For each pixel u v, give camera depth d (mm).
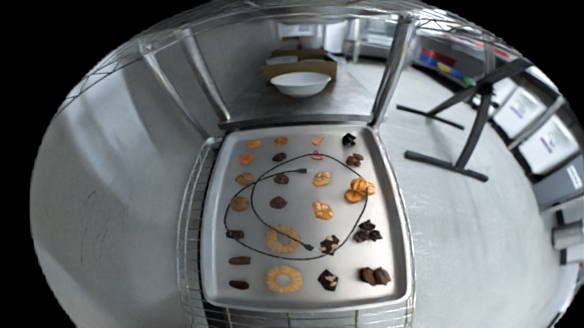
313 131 370
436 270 447
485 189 569
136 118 159
